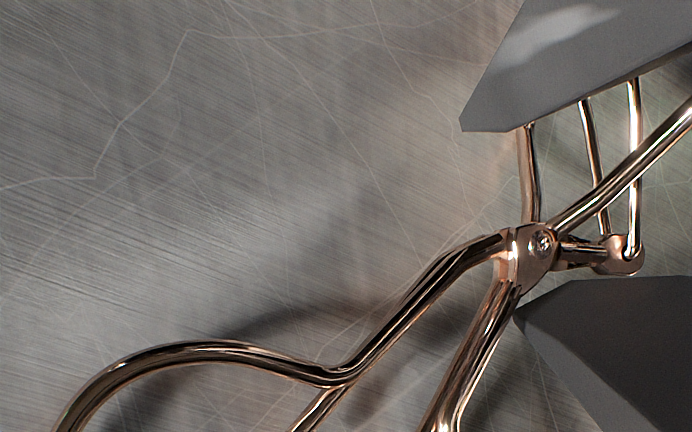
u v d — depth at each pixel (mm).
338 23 103
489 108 85
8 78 84
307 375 87
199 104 94
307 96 100
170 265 91
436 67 110
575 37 61
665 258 130
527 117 76
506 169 115
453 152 111
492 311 96
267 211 97
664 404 76
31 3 85
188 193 92
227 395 93
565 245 98
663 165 131
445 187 110
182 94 93
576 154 122
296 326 98
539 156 118
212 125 94
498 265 98
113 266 88
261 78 98
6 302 83
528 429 115
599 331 91
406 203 107
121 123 89
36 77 85
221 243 94
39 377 84
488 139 114
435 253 109
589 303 99
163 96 92
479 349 95
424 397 107
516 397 114
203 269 93
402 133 107
